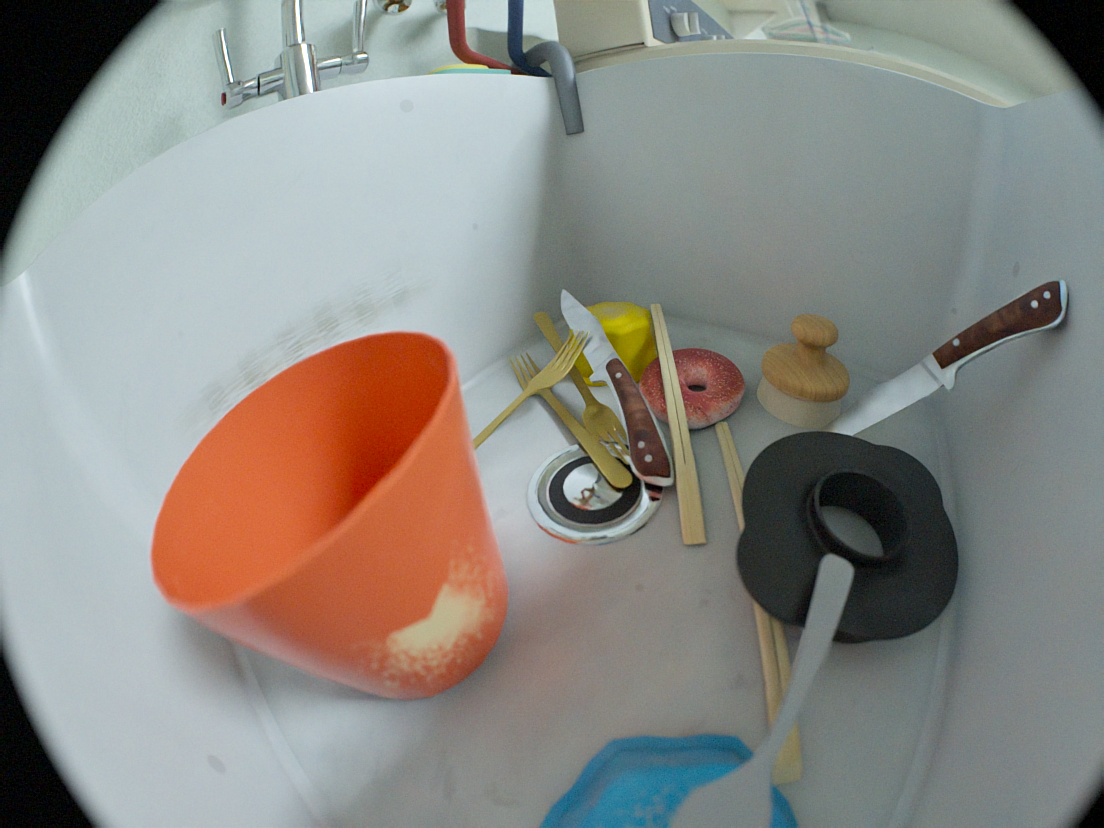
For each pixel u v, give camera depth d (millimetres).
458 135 257
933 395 269
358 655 98
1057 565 62
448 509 112
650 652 166
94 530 74
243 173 134
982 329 121
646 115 292
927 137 149
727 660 157
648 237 385
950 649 120
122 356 104
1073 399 67
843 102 179
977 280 184
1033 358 106
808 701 132
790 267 312
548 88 302
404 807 110
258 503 152
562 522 231
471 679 163
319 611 76
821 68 167
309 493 183
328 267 221
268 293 189
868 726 113
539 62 302
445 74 213
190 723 72
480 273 339
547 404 328
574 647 173
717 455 259
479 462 282
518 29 250
